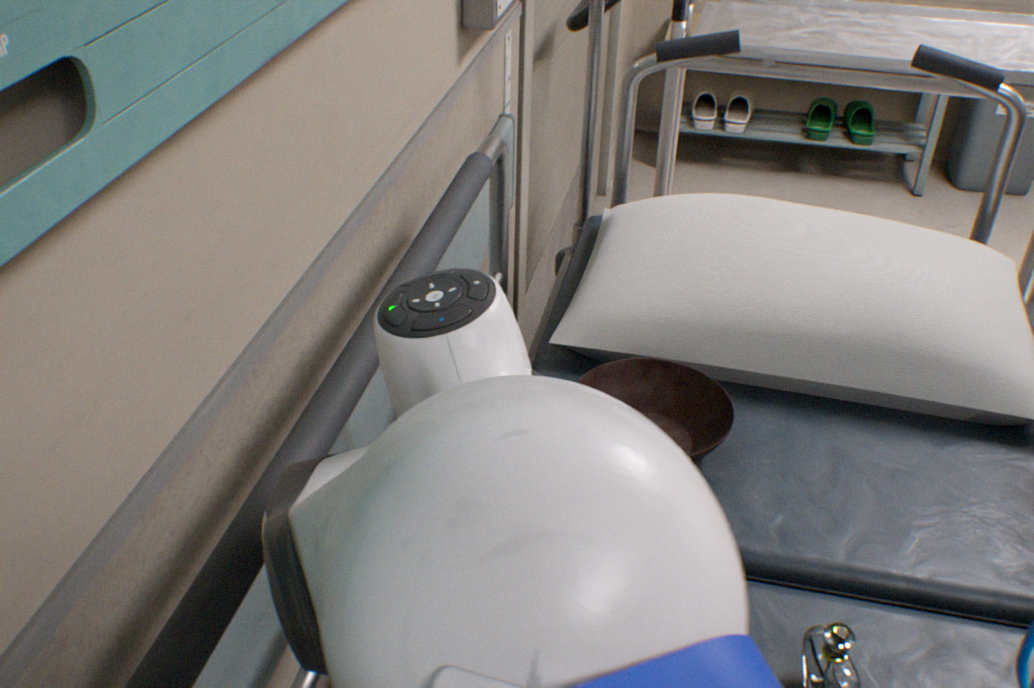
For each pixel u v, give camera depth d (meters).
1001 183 1.452
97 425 0.620
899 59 1.648
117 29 0.516
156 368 0.679
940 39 1.801
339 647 0.206
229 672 0.805
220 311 0.760
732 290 1.200
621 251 1.296
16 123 0.511
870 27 1.856
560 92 2.308
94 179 0.512
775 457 1.106
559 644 0.190
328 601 0.212
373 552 0.203
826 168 3.533
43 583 0.588
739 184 3.416
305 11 0.734
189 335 0.718
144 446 0.678
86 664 0.641
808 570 0.978
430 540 0.198
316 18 0.755
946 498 1.055
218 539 0.807
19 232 0.461
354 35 0.950
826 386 1.175
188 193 0.689
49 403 0.570
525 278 2.003
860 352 1.151
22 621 0.573
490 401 0.226
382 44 1.030
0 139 0.501
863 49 1.750
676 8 1.795
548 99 2.164
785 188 3.394
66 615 0.606
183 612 0.561
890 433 1.143
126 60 0.526
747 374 1.195
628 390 1.170
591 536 0.196
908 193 3.373
